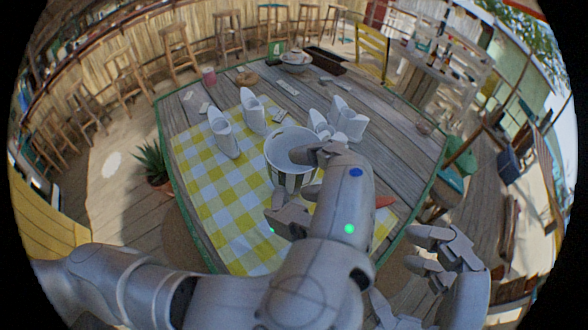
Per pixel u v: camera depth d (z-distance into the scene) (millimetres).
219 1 1738
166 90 1840
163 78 1992
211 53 2242
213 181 360
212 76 555
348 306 51
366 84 660
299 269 70
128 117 1523
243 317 54
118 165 1123
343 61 668
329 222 98
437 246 118
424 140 484
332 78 660
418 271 135
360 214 95
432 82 1270
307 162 199
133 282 54
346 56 2653
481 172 1311
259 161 400
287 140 326
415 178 393
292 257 81
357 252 76
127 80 1552
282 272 73
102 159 1131
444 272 107
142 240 803
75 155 1083
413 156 438
